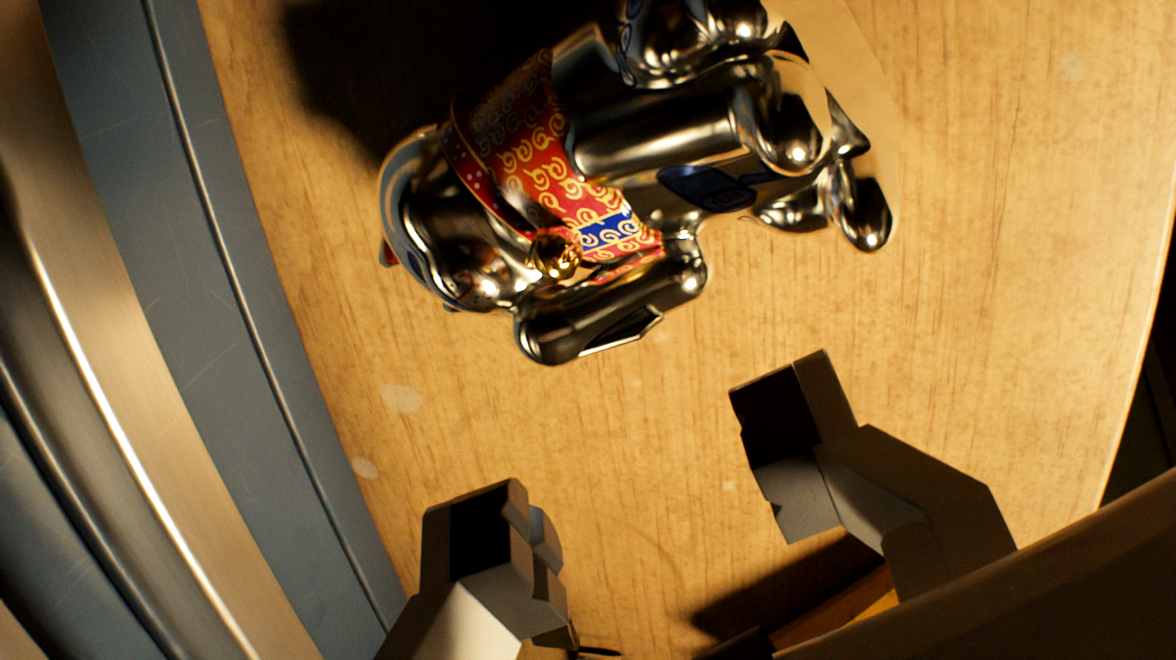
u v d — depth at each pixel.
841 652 0.077
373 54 0.233
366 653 0.348
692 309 0.256
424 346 0.291
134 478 0.183
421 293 0.279
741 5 0.137
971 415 0.252
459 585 0.117
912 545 0.090
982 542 0.086
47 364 0.168
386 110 0.243
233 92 0.251
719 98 0.146
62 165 0.155
